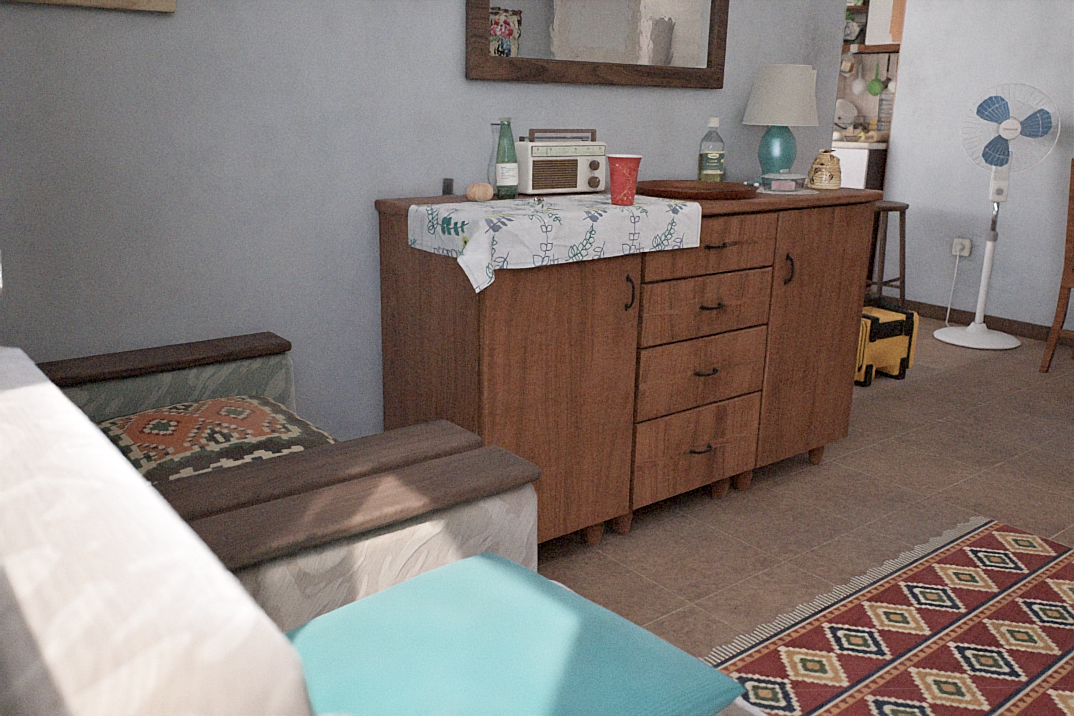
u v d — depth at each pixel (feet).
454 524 3.946
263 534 3.474
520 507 4.158
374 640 3.042
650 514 8.160
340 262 6.861
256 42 6.124
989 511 8.375
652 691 2.916
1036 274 14.651
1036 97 14.265
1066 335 12.606
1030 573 7.226
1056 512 8.385
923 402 11.469
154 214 5.963
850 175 16.369
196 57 5.910
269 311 6.599
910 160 16.028
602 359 6.839
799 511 8.288
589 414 6.882
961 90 15.157
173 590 1.309
